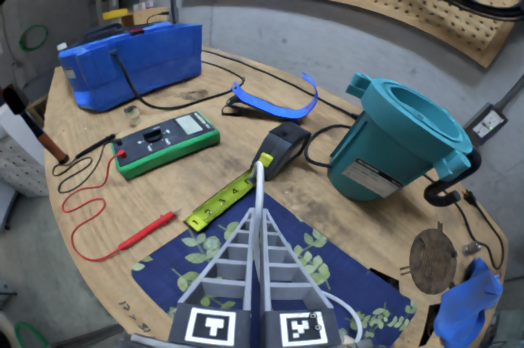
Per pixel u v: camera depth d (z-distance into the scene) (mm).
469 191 350
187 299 65
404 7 188
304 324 58
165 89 418
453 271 229
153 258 197
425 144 140
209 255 214
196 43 360
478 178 343
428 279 220
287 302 191
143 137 251
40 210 837
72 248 172
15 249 558
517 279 239
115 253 189
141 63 305
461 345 104
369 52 357
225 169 296
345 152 259
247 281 81
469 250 242
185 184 269
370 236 263
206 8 509
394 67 345
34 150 567
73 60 244
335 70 463
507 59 112
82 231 192
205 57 592
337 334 53
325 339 50
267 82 499
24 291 402
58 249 741
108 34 288
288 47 493
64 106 342
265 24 461
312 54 466
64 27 732
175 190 261
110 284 162
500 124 204
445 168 137
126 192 244
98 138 293
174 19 597
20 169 573
